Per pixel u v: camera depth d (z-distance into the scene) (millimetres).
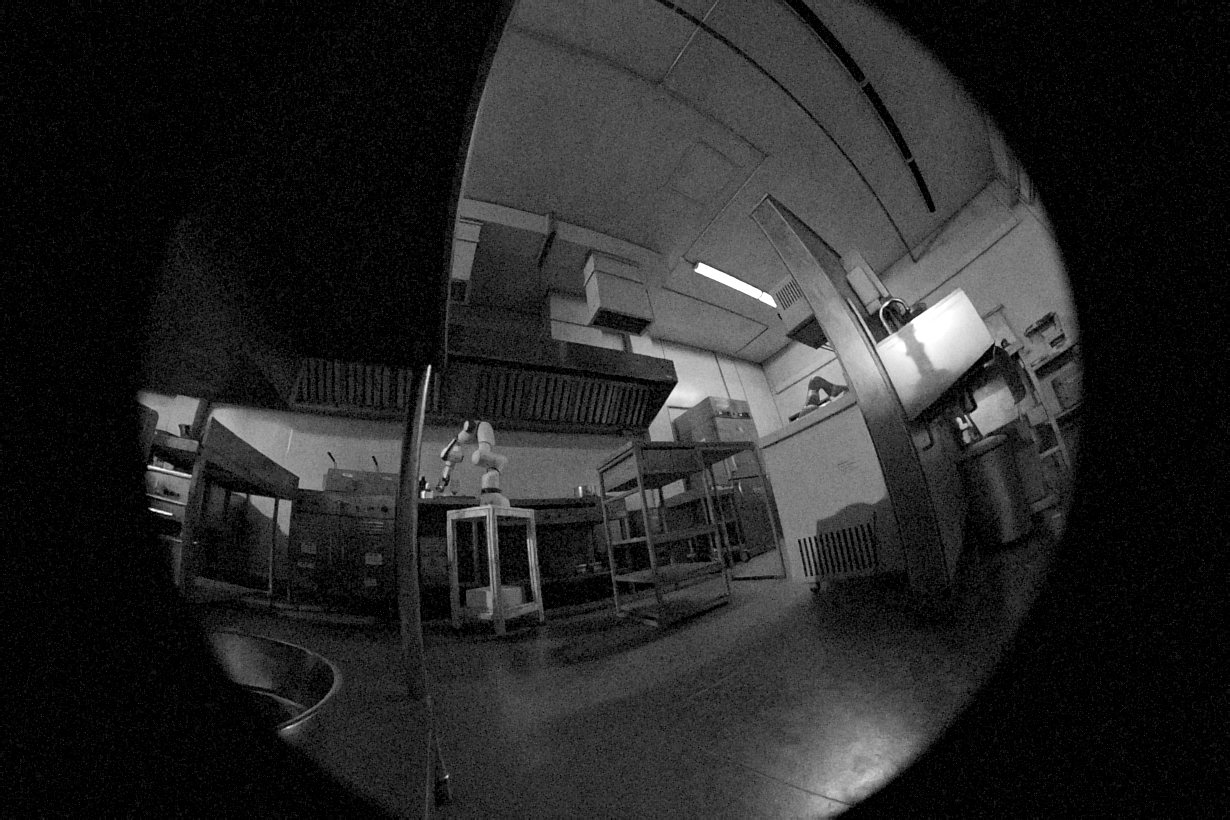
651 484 1975
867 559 955
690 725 466
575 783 308
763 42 1374
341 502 1618
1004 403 1224
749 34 1330
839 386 2659
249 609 897
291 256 321
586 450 3577
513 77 1598
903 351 715
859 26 1014
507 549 2703
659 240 3318
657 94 1860
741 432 3759
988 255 2269
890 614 645
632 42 1452
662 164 2476
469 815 200
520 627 1533
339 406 2325
